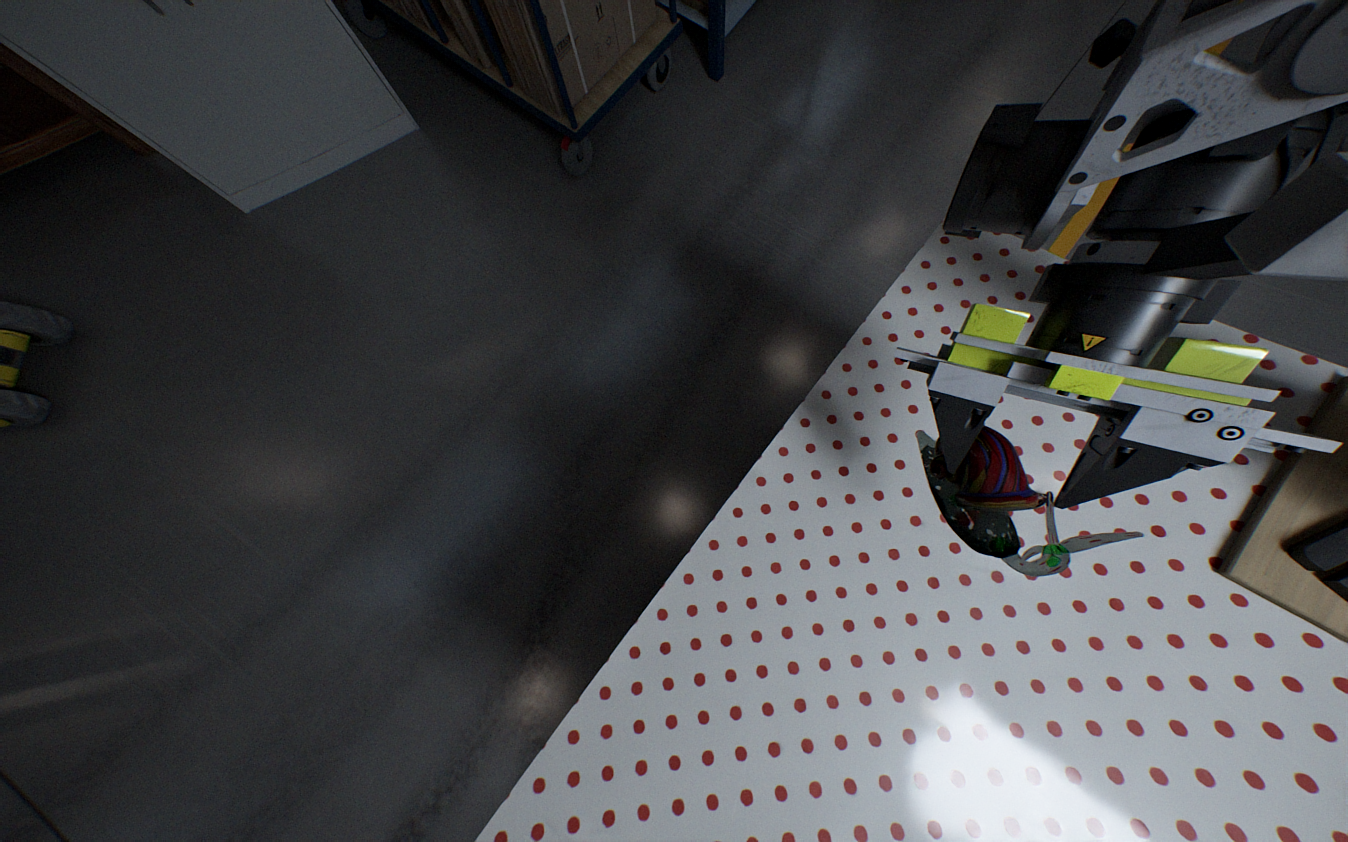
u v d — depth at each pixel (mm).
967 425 325
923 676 421
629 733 416
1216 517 455
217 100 1386
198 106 1377
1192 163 247
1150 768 402
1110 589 439
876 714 414
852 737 409
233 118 1424
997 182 279
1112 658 423
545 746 416
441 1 1387
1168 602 435
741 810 397
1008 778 400
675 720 417
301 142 1535
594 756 412
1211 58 201
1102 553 448
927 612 436
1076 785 398
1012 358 304
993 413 491
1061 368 279
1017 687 418
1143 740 407
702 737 413
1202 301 268
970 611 436
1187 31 197
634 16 1463
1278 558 436
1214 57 202
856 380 508
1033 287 533
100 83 1282
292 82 1435
